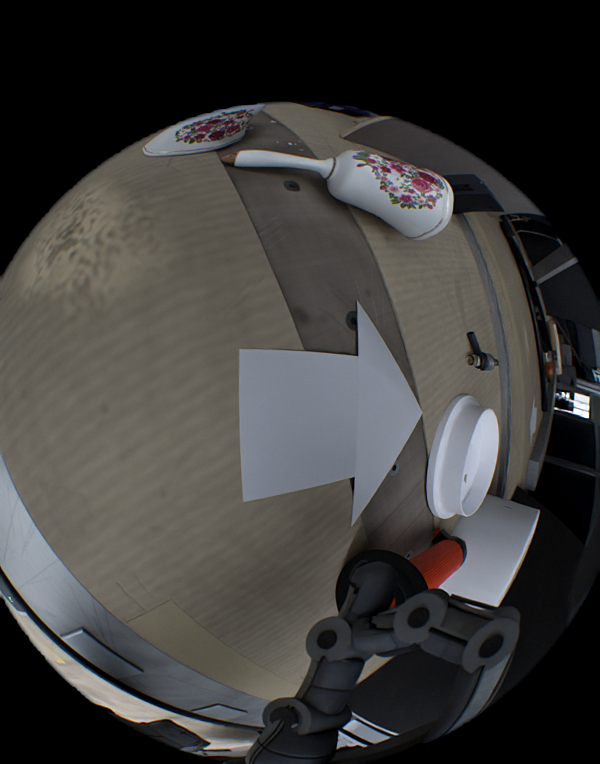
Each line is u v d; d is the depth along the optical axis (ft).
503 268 1.120
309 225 0.428
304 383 0.466
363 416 0.547
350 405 0.525
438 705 0.590
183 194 0.285
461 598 0.234
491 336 0.907
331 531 0.559
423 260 0.603
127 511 0.349
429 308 0.630
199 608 0.430
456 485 0.664
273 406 0.443
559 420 2.698
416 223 0.387
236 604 0.471
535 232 2.019
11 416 0.215
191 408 0.382
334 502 0.548
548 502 1.881
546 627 0.575
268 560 0.491
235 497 0.439
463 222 0.720
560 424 2.622
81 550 0.306
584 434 2.061
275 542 0.492
